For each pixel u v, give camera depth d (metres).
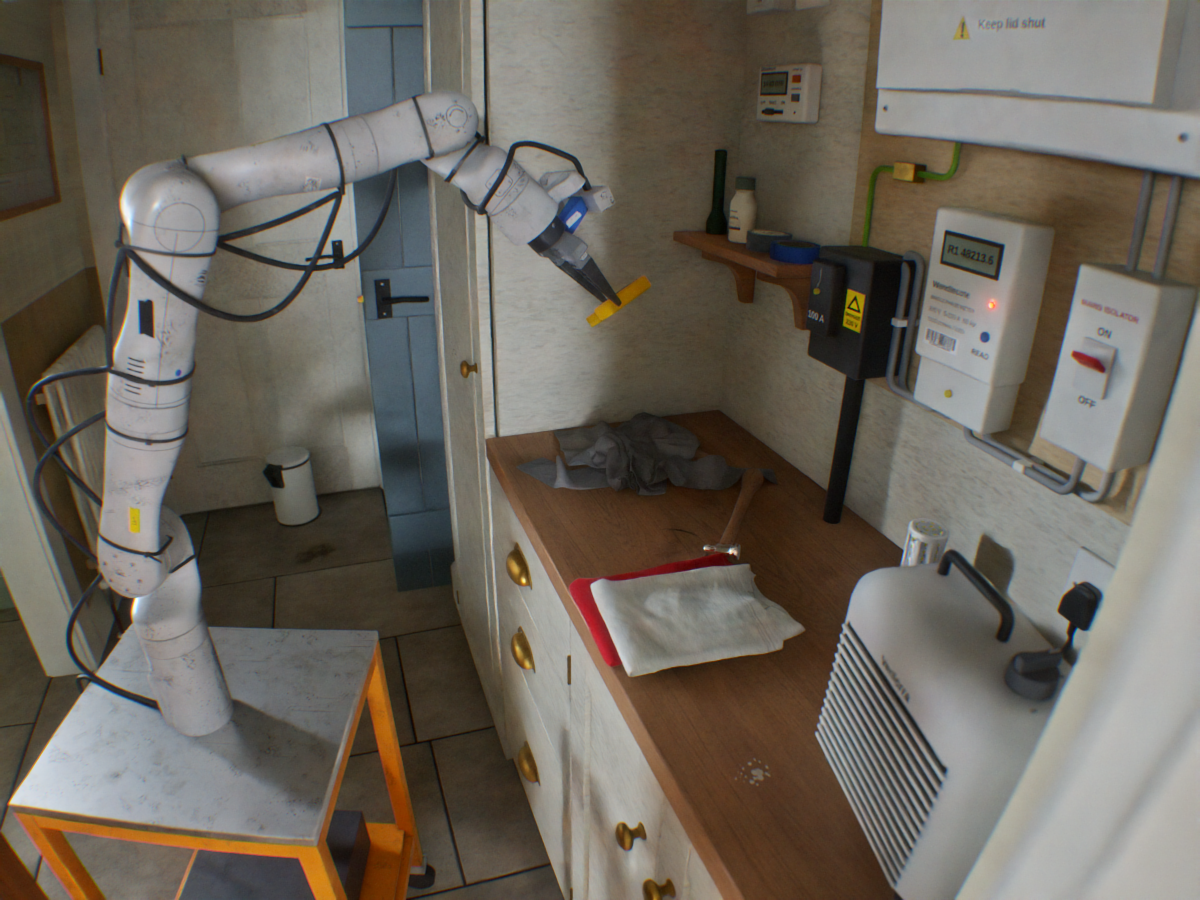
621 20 1.117
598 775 0.970
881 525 1.073
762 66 1.168
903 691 0.512
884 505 1.060
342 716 0.974
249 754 0.897
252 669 1.048
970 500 0.894
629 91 1.175
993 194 0.760
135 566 0.774
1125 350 0.569
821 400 1.176
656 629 0.831
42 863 1.356
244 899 1.066
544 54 1.103
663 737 0.710
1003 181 0.742
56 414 1.845
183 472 2.756
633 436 1.303
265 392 2.749
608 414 1.431
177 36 2.110
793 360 1.235
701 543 1.042
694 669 0.802
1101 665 0.254
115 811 0.785
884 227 0.945
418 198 1.888
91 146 2.133
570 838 1.175
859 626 0.583
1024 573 0.819
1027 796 0.294
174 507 2.782
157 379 0.685
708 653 0.805
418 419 2.160
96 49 2.009
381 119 0.726
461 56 1.158
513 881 1.467
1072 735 0.269
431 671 2.072
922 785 0.481
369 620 2.274
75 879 0.844
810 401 1.206
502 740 1.775
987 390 0.761
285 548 2.635
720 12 1.162
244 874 1.110
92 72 2.030
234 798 0.829
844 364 0.949
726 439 1.375
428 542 2.329
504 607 1.443
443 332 1.749
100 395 2.144
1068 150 0.572
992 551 0.866
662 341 1.404
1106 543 0.703
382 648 2.154
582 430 1.382
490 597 1.590
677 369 1.442
